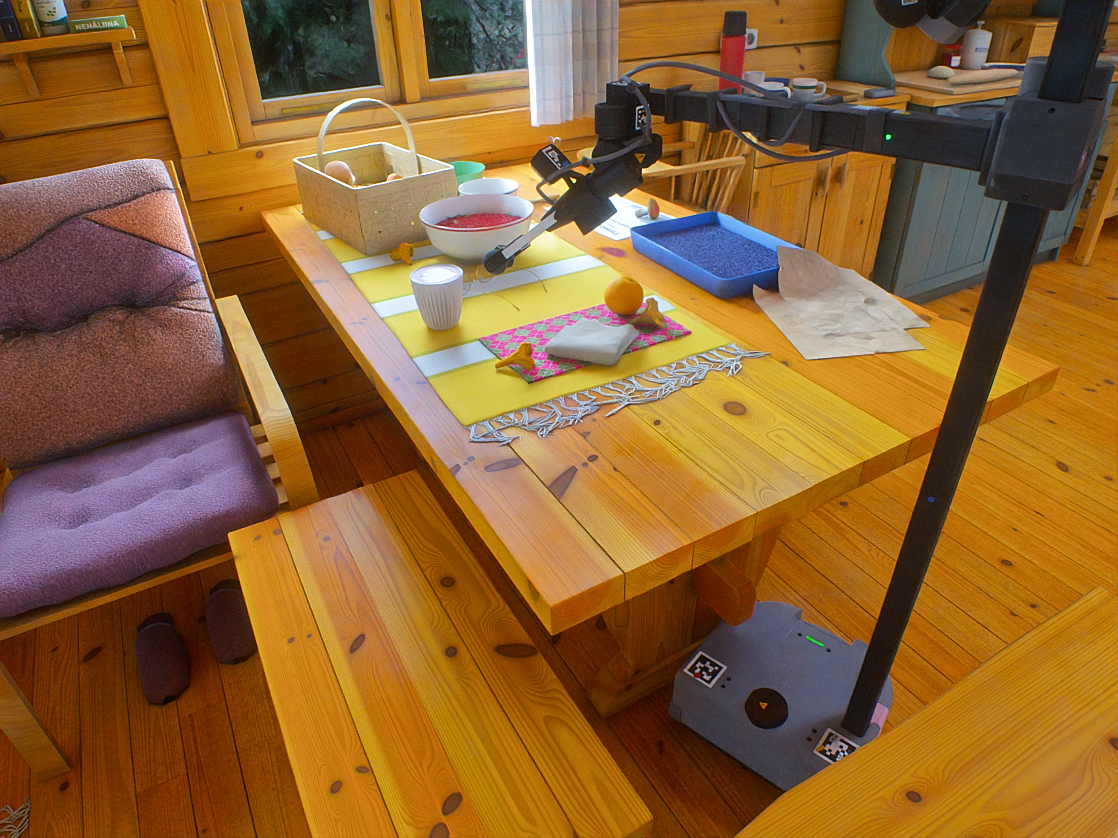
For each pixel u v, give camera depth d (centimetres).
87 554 123.1
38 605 119.3
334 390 228.9
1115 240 360.7
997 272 75.0
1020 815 81.7
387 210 155.1
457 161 213.7
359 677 100.0
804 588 169.5
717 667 132.8
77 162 165.4
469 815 83.3
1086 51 61.7
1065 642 102.2
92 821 125.6
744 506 84.6
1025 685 96.6
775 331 122.1
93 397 149.8
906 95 240.0
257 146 182.8
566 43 200.3
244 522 133.1
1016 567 172.5
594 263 149.7
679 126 247.6
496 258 111.3
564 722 93.4
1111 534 180.6
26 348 145.1
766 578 172.6
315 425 229.7
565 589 74.5
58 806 127.9
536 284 141.2
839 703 125.4
